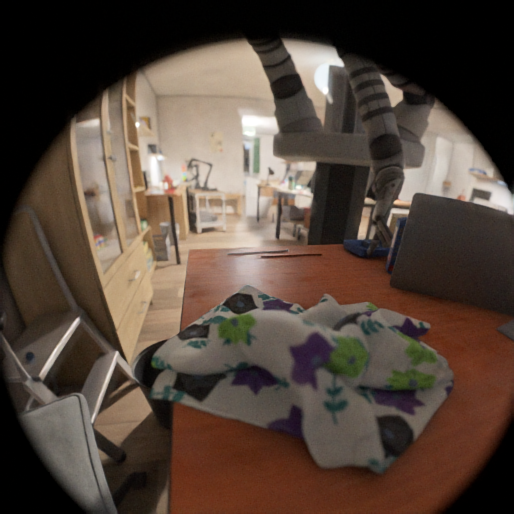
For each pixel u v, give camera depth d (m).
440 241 0.352
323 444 0.158
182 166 4.810
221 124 4.773
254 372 0.224
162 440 0.882
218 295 0.367
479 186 3.256
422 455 0.157
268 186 3.896
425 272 0.382
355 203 1.038
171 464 0.150
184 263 2.621
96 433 0.725
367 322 0.220
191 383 0.205
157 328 1.533
